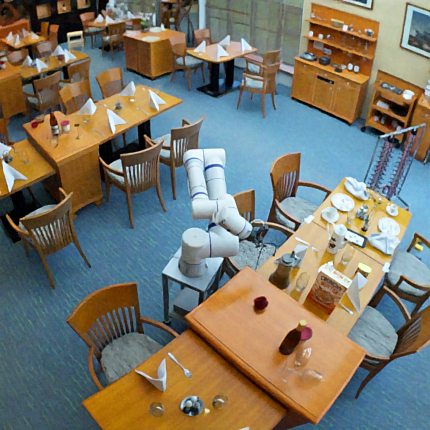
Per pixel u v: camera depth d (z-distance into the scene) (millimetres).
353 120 4997
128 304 1899
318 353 1431
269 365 1422
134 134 4982
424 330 1426
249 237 1748
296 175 2942
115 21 8113
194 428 1260
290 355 1452
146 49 6371
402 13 3890
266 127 5041
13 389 1982
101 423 1287
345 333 1599
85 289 2836
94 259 3125
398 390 1697
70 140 3252
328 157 4342
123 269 3025
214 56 5537
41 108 4905
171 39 6079
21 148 3387
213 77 5986
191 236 1984
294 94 5724
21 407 1863
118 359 1838
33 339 2384
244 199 2501
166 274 2093
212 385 1459
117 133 3565
